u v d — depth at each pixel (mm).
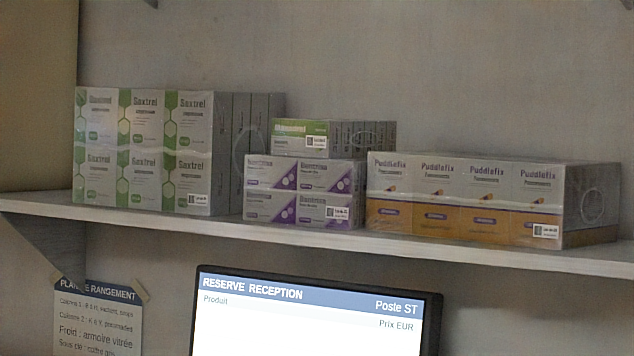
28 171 2414
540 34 2011
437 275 2118
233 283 2125
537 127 2019
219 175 2092
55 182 2469
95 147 2191
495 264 1769
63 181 2485
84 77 2504
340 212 1950
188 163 2096
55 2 2439
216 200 2090
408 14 2131
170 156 2113
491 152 2062
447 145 2102
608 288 1964
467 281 2090
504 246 1807
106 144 2179
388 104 2156
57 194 2374
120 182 2166
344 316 2014
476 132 2074
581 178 1806
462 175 1857
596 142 1968
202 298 2156
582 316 1988
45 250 2423
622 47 1941
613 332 1962
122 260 2466
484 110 2066
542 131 2015
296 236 1936
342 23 2198
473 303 2086
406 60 2136
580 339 1991
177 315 2401
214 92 2070
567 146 1994
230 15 2318
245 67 2304
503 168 1820
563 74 1993
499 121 2053
